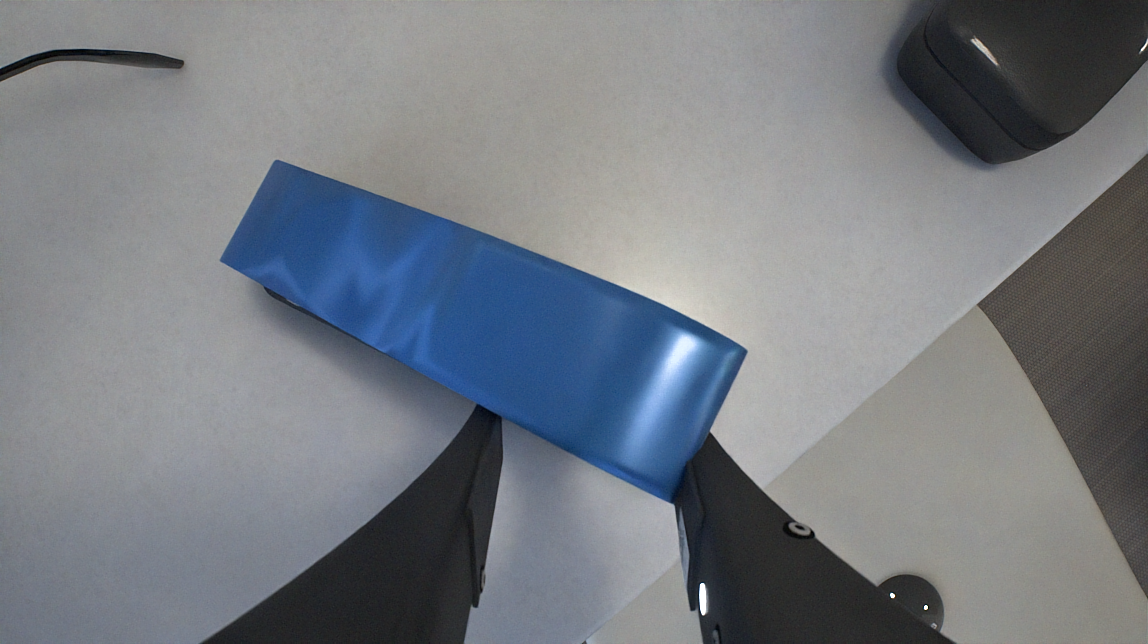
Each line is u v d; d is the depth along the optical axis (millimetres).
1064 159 304
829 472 595
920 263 298
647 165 293
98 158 280
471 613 280
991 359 604
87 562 272
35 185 278
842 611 99
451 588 112
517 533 282
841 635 95
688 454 140
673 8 297
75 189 279
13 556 270
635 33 296
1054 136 262
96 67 282
